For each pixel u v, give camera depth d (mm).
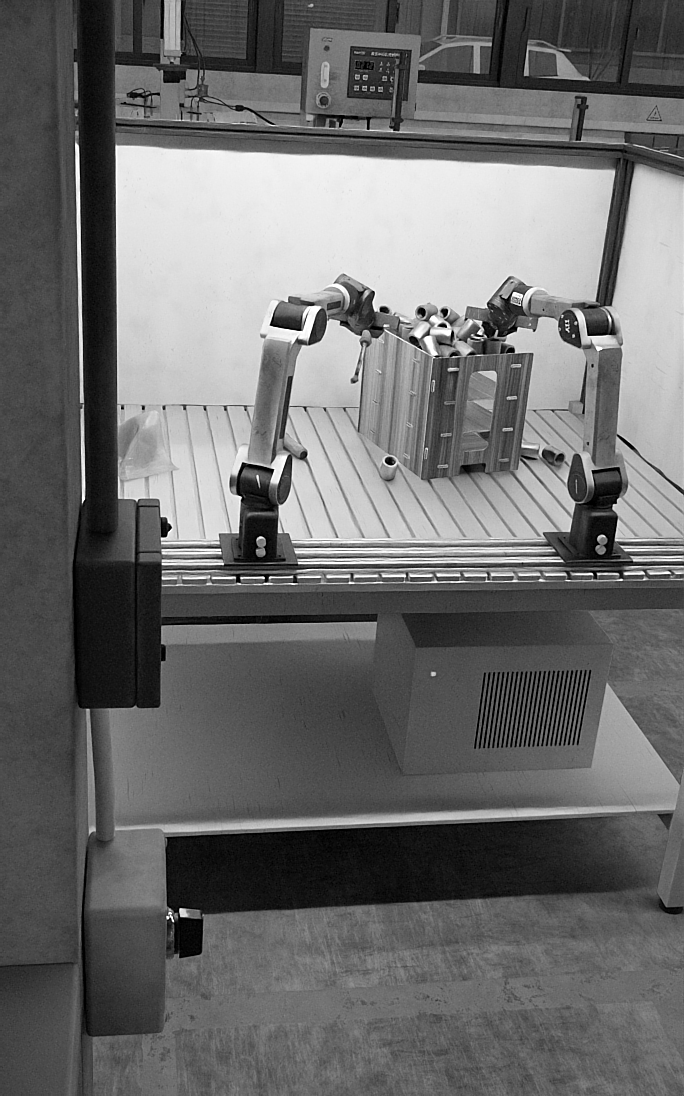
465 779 2505
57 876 650
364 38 4978
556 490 2506
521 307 2230
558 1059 2132
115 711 2663
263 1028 2155
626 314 2833
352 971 2298
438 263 2843
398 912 2459
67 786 628
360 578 2058
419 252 2828
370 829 2706
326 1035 2149
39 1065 606
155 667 625
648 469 2666
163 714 2664
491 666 2429
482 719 2478
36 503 562
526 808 2425
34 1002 644
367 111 5098
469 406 2689
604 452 2096
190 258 2754
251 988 2242
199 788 2418
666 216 2631
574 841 2712
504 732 2499
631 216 2807
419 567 2085
